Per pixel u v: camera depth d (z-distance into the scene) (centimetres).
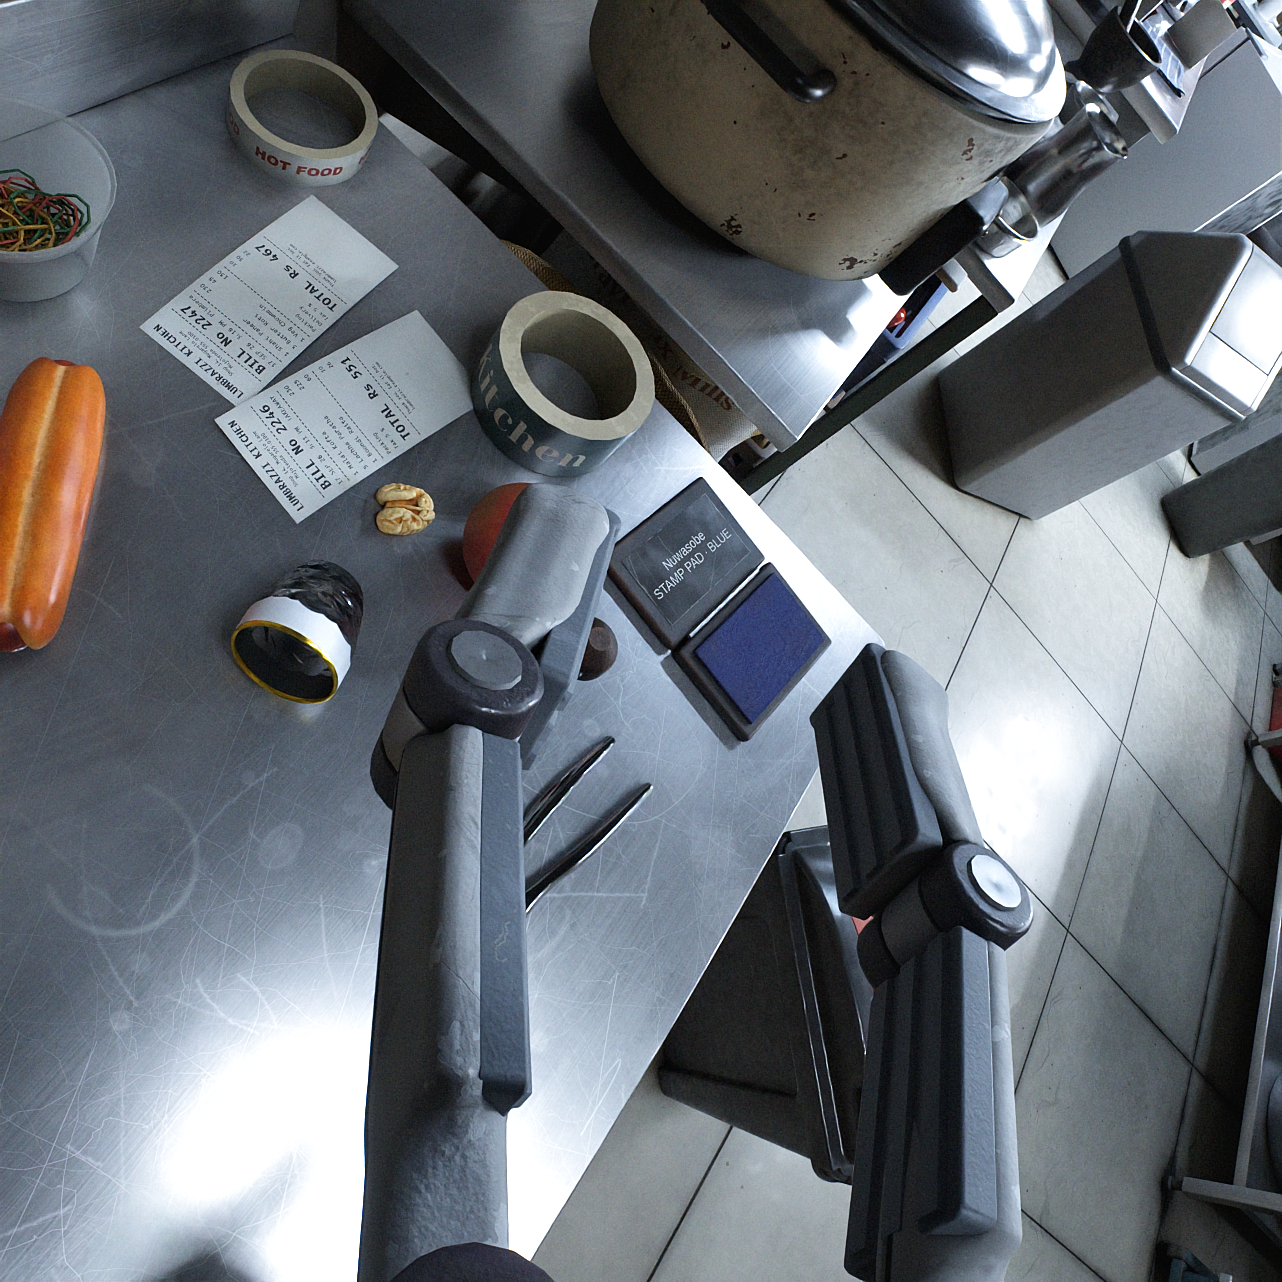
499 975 5.6
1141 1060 193.5
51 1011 32.9
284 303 48.5
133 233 45.2
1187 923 219.4
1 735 35.1
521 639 8.3
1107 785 218.0
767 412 63.8
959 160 55.6
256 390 46.2
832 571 189.3
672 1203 128.2
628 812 48.8
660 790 51.4
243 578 43.0
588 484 55.7
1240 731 266.2
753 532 61.6
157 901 36.4
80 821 35.8
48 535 35.9
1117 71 141.5
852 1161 95.8
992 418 212.6
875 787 10.3
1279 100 234.4
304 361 48.3
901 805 9.6
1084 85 139.1
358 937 40.4
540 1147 41.3
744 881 52.3
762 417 64.4
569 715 50.0
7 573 34.6
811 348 68.4
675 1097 129.5
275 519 44.7
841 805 10.7
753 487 151.8
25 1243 30.1
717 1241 129.5
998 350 214.3
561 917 45.9
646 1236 124.4
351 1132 37.3
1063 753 212.0
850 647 62.9
